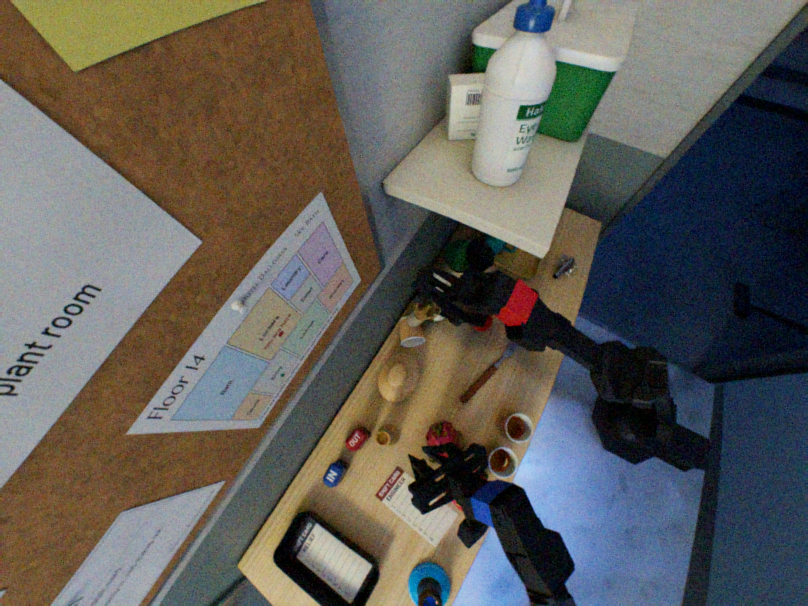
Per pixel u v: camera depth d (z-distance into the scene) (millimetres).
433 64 297
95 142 86
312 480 551
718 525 795
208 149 126
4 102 63
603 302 1536
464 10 293
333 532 477
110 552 168
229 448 263
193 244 143
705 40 396
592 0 339
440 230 689
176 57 94
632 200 718
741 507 757
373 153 289
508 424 552
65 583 143
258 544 494
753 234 1637
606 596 453
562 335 357
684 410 598
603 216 831
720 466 888
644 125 562
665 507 511
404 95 281
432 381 633
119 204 102
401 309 707
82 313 105
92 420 126
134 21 78
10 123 65
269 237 196
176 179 119
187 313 159
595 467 572
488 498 293
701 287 1500
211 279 165
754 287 1453
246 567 474
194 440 209
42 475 111
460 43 326
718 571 726
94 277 104
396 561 465
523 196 299
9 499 101
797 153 1995
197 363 181
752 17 344
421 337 631
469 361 645
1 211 71
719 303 1436
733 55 389
